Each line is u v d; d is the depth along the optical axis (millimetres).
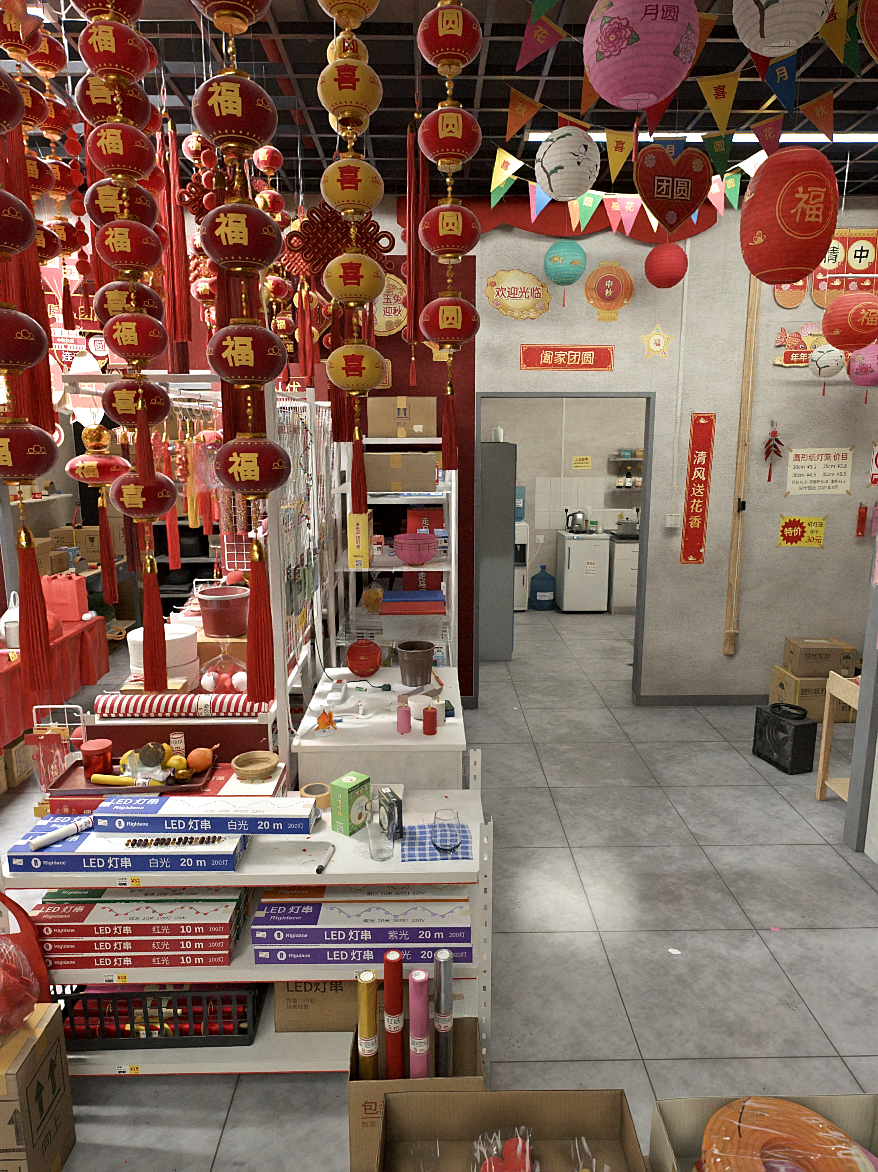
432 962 2076
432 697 2940
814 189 2773
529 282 4697
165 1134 2022
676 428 4874
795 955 2717
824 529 5035
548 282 4701
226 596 2941
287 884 2004
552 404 8064
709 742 4623
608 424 8116
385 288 4686
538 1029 2379
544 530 8324
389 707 2789
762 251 2894
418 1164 1216
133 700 2499
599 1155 1231
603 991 2542
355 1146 1889
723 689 5239
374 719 2716
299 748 2488
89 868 2002
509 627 6290
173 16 3672
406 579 3888
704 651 5183
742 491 4929
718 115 2558
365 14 1411
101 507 2455
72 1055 2132
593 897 3063
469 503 4955
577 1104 1245
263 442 1521
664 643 5166
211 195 2301
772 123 3140
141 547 2837
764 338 4790
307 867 2029
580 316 4743
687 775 4170
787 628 5162
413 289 2949
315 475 3152
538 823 3653
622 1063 2249
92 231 2607
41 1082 1821
